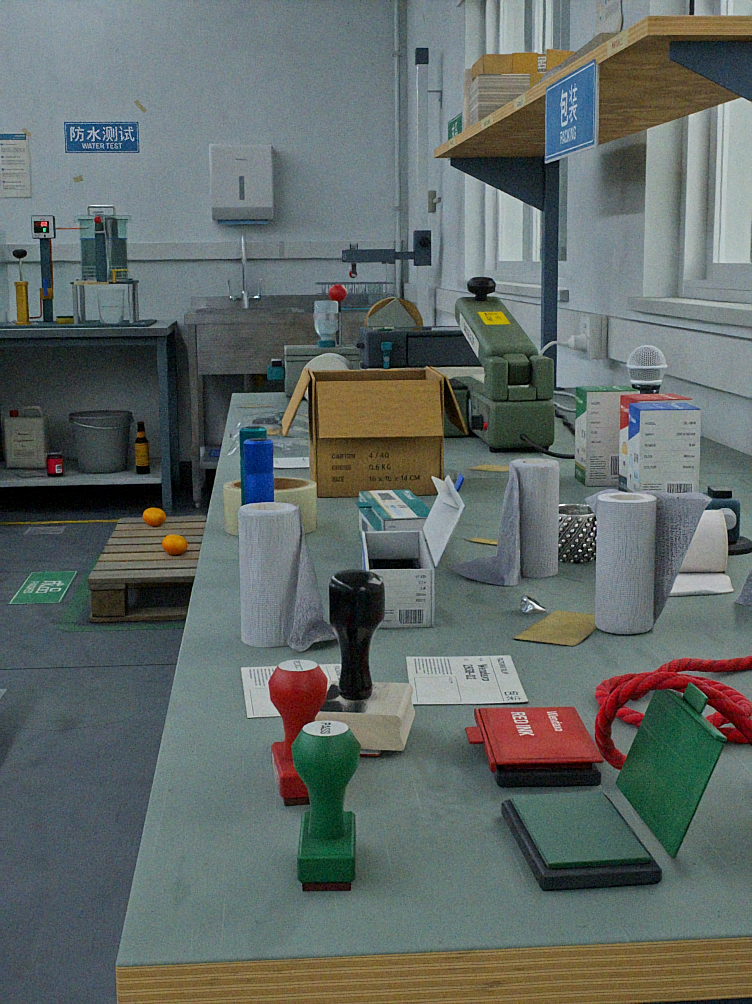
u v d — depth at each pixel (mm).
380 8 6358
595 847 632
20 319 5859
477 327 2141
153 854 658
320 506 1575
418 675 932
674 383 2362
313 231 6505
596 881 616
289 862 648
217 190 6313
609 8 2729
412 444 1627
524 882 624
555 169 2833
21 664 3738
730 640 1012
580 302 3043
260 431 1266
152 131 6372
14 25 6247
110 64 6308
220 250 6462
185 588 4582
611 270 2768
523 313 3575
